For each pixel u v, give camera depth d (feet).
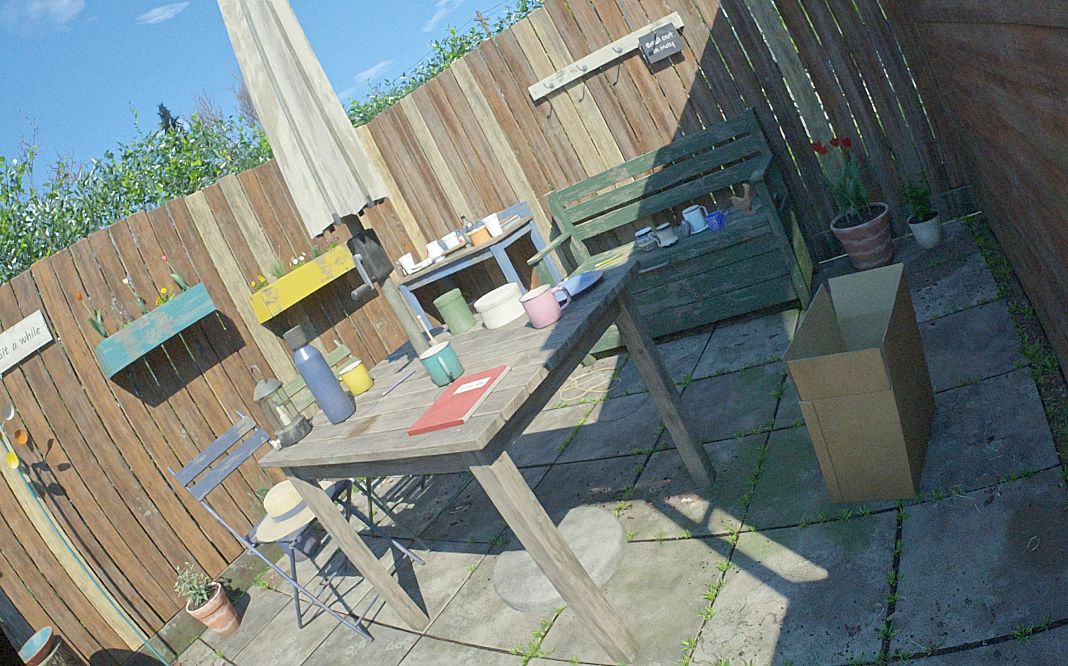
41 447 5.476
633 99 9.884
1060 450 3.358
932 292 6.768
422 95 11.623
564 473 7.326
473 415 3.578
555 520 6.037
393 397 4.829
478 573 5.984
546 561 3.655
